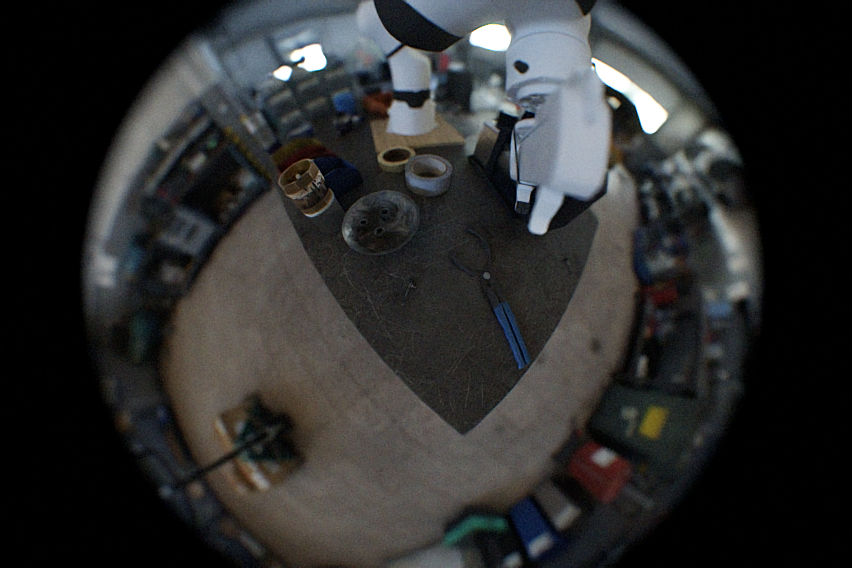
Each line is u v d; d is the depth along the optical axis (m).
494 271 0.283
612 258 1.259
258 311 1.051
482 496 0.640
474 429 0.857
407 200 0.284
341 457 0.756
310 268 1.164
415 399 0.927
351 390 0.929
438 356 0.243
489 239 0.301
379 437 0.834
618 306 1.093
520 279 0.279
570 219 0.240
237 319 1.016
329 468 0.708
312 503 0.526
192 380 0.718
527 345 0.246
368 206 0.294
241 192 1.180
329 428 0.829
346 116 0.353
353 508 0.568
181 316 0.939
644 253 1.071
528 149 0.109
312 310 1.074
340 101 0.380
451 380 0.232
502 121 0.229
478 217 0.315
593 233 0.323
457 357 0.243
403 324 0.256
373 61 3.593
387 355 0.243
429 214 0.314
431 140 0.378
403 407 0.909
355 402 0.906
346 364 0.979
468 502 0.623
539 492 0.542
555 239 0.308
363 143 0.399
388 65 2.496
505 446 0.798
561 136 0.050
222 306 1.040
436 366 0.239
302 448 0.743
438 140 0.379
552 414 0.851
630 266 1.245
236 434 0.453
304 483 0.610
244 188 1.272
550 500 0.411
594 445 0.524
